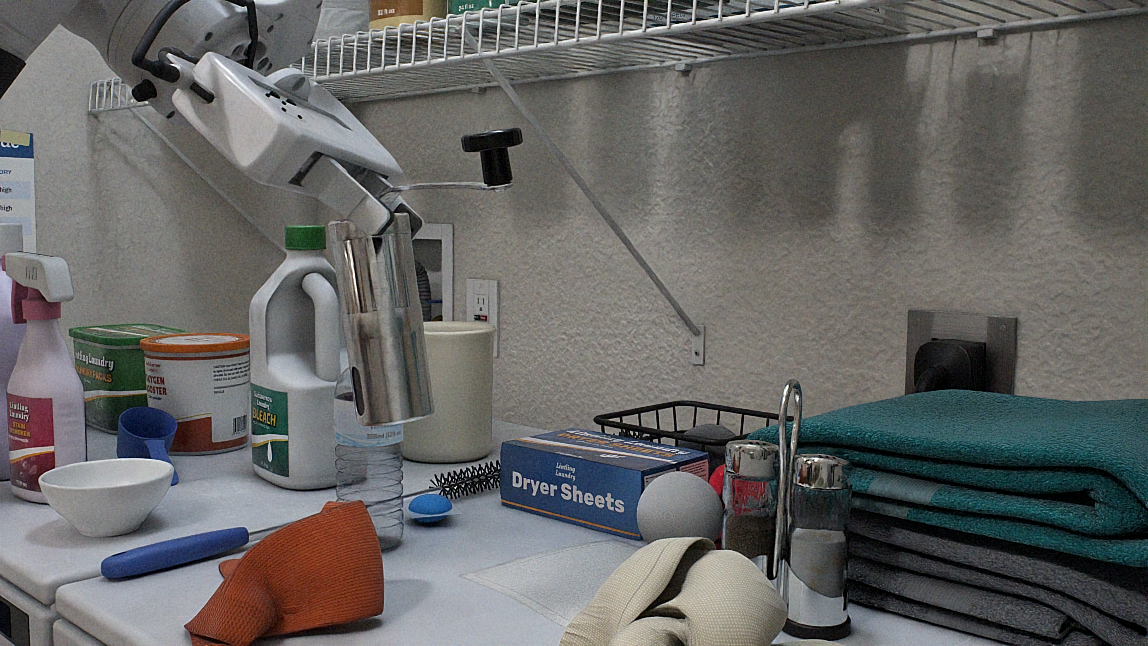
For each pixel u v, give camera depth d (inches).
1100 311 41.04
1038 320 42.66
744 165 51.72
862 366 48.12
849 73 47.58
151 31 20.72
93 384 54.92
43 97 63.49
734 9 43.63
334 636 28.50
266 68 27.07
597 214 58.49
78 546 35.97
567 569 33.93
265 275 74.60
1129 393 40.53
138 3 24.57
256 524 38.62
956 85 44.29
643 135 55.89
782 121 50.10
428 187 23.60
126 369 53.32
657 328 56.14
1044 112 41.95
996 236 43.58
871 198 47.26
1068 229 41.64
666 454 39.17
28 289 41.21
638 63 55.79
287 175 22.98
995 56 43.11
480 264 65.36
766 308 51.41
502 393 64.79
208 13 24.68
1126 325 40.43
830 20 42.78
